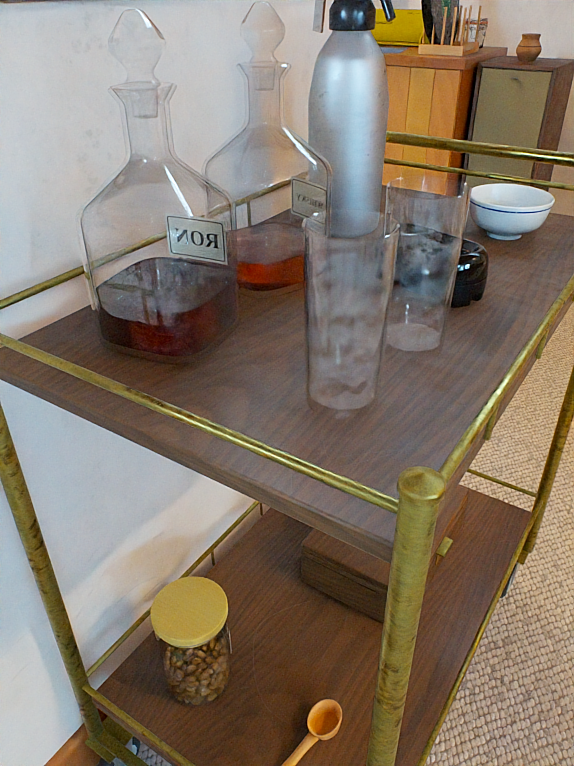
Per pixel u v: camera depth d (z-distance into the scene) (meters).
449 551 1.075
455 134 2.348
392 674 0.411
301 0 0.863
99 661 0.864
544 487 1.106
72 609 0.842
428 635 0.939
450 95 2.267
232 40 0.773
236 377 0.532
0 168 0.571
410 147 2.438
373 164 0.763
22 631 0.774
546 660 1.120
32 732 0.849
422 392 0.511
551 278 0.699
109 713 0.846
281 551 1.077
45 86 0.584
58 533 0.776
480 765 0.973
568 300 0.653
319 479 0.371
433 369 0.540
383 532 0.383
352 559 0.947
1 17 0.531
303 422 0.478
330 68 0.709
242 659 0.908
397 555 0.355
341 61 0.701
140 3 0.644
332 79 0.711
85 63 0.612
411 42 2.574
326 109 0.726
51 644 0.827
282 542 1.094
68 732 0.918
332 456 0.444
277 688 0.871
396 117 2.414
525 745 0.998
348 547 0.966
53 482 0.743
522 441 1.644
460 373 0.534
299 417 0.483
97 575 0.865
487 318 0.619
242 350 0.570
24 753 0.848
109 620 0.920
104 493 0.826
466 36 2.367
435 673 0.888
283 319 0.620
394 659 0.402
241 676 0.886
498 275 0.707
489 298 0.657
